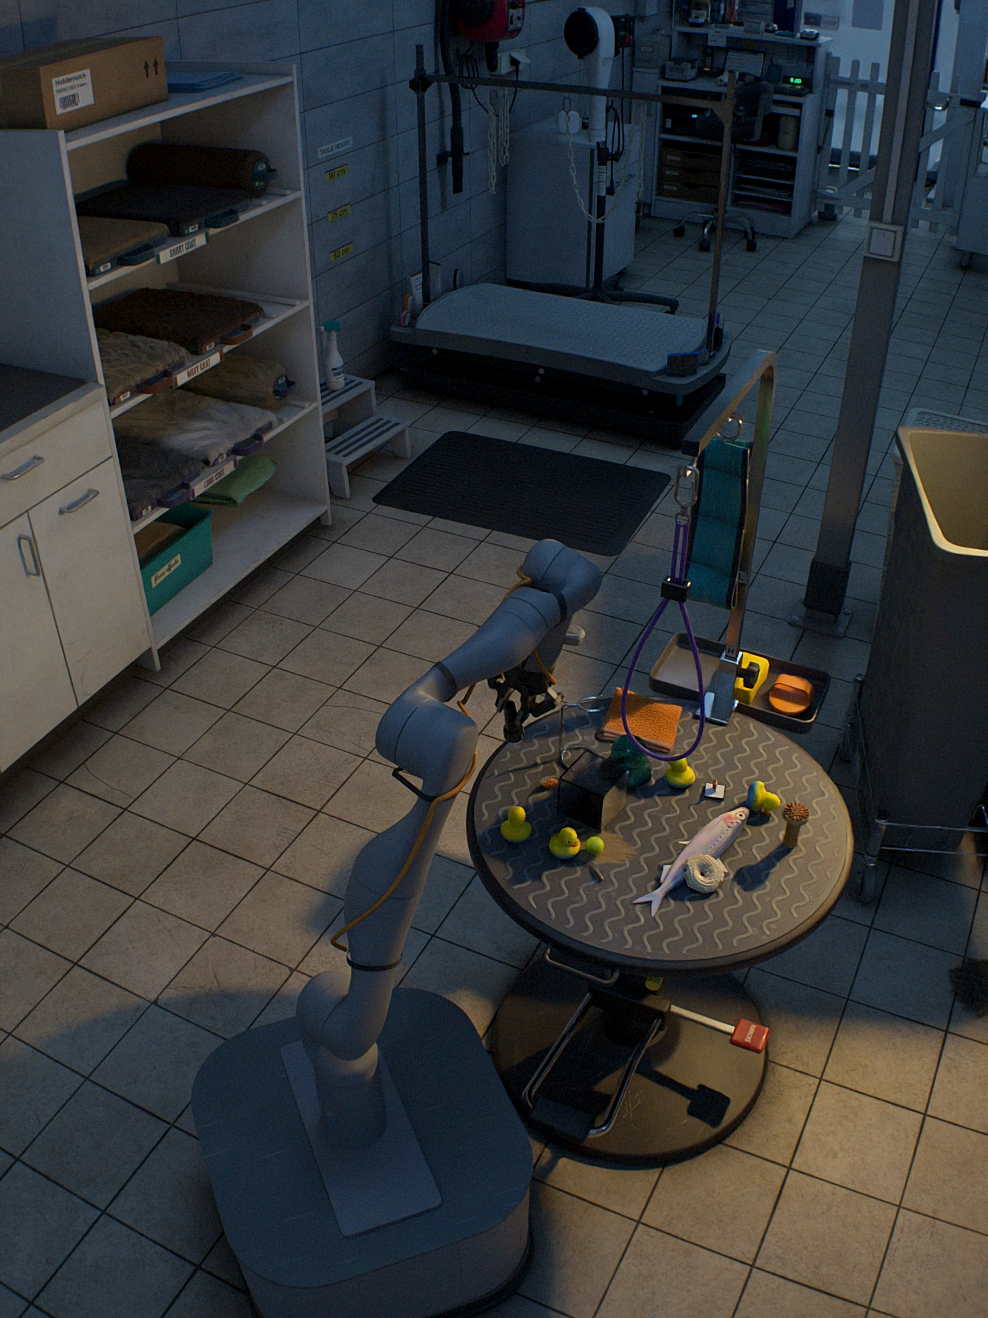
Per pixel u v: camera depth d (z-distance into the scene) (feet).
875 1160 6.404
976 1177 6.271
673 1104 6.630
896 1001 7.329
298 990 7.434
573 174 13.010
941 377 15.569
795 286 18.483
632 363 13.215
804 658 10.324
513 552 11.733
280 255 10.513
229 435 10.279
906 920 7.882
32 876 8.184
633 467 13.195
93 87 7.813
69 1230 6.012
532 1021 7.126
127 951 7.659
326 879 8.219
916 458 7.716
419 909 8.003
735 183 20.854
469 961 7.641
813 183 21.290
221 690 9.941
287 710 9.729
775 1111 6.700
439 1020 6.113
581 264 17.278
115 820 8.664
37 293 8.250
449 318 14.367
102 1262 5.870
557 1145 6.543
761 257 19.707
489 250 17.219
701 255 19.702
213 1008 7.303
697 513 5.255
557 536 11.932
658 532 12.061
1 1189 6.187
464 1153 5.474
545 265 17.550
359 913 4.672
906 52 7.644
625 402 13.832
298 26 11.619
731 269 19.107
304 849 8.452
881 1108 6.687
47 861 8.307
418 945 7.748
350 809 8.790
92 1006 7.282
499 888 5.498
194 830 8.593
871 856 7.875
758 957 5.175
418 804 4.499
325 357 14.076
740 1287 5.810
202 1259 5.923
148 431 10.338
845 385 9.371
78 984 7.421
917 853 8.396
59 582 8.615
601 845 5.621
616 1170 6.408
